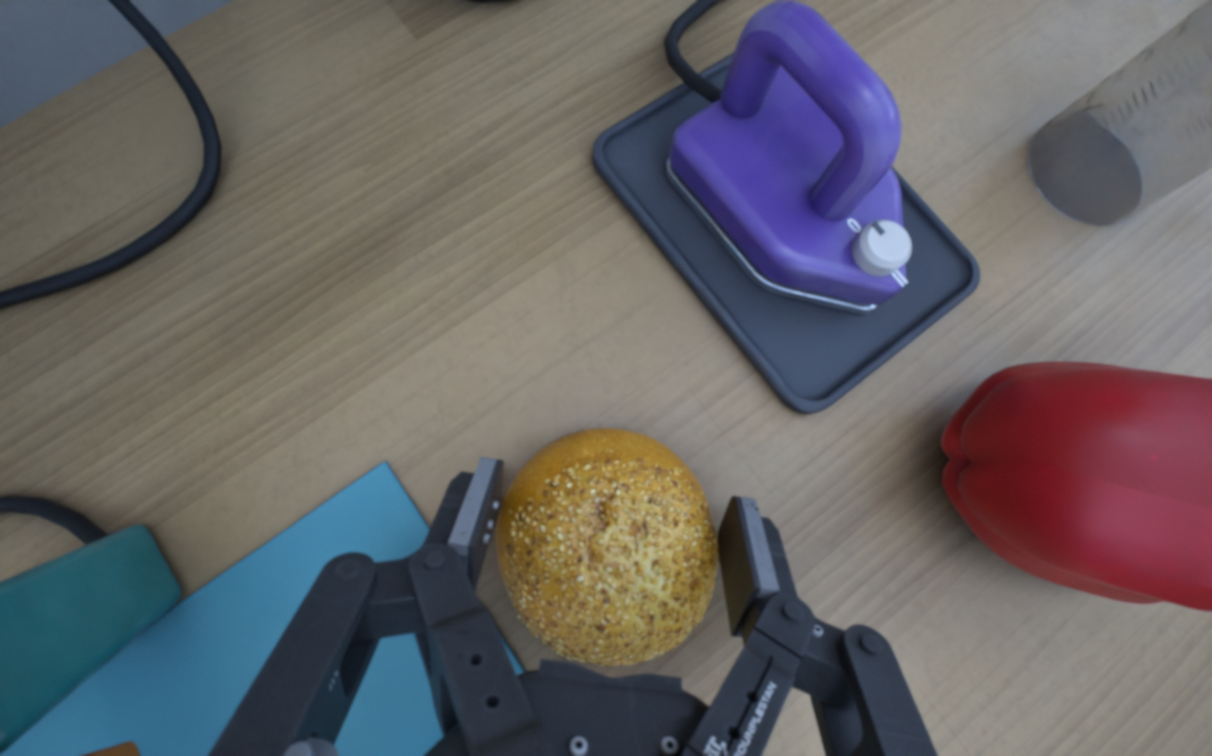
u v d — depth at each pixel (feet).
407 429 0.646
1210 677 0.617
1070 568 0.480
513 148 0.726
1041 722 0.602
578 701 0.352
